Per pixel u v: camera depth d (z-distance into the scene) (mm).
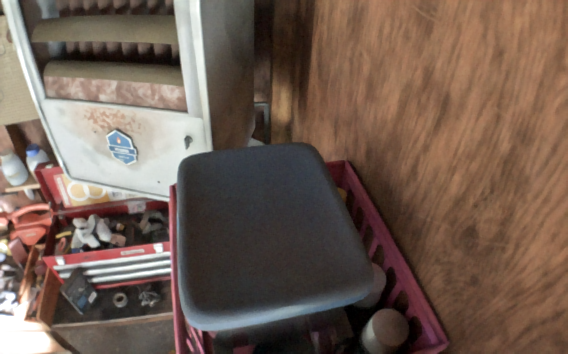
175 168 828
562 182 224
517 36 245
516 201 277
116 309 1220
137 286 1304
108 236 1156
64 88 737
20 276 1247
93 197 1272
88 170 902
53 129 819
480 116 310
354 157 630
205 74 638
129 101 726
